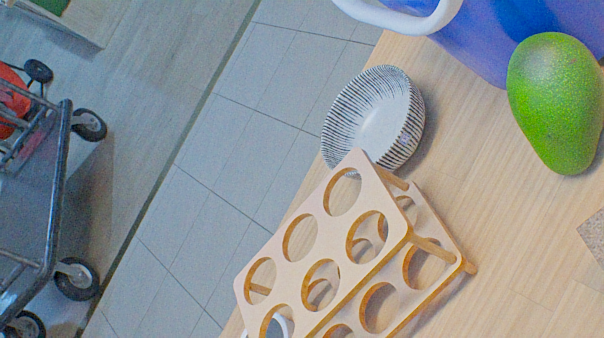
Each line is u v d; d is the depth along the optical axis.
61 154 3.171
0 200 3.571
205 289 2.367
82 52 4.603
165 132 3.114
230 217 2.437
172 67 3.361
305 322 0.501
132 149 3.309
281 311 0.662
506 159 0.540
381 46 0.718
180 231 2.653
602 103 0.449
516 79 0.456
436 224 0.532
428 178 0.593
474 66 0.534
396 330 0.521
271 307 0.536
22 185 3.385
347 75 2.275
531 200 0.507
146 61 3.652
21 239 3.070
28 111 5.016
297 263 0.535
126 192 3.160
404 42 0.693
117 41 4.149
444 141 0.597
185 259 2.543
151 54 3.641
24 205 3.233
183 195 2.752
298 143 2.320
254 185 2.409
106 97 3.881
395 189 0.581
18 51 6.136
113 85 3.877
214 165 2.669
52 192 3.011
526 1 0.454
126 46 3.989
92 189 3.477
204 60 3.126
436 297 0.535
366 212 0.503
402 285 0.532
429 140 0.611
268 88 2.610
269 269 0.702
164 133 3.117
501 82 0.542
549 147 0.463
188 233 2.607
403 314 0.519
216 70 2.989
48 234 2.841
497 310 0.490
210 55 3.101
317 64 2.433
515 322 0.475
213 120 2.825
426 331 0.528
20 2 4.222
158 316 2.520
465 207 0.550
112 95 3.822
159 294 2.579
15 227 3.203
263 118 2.548
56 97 4.621
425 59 0.659
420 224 0.544
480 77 0.597
